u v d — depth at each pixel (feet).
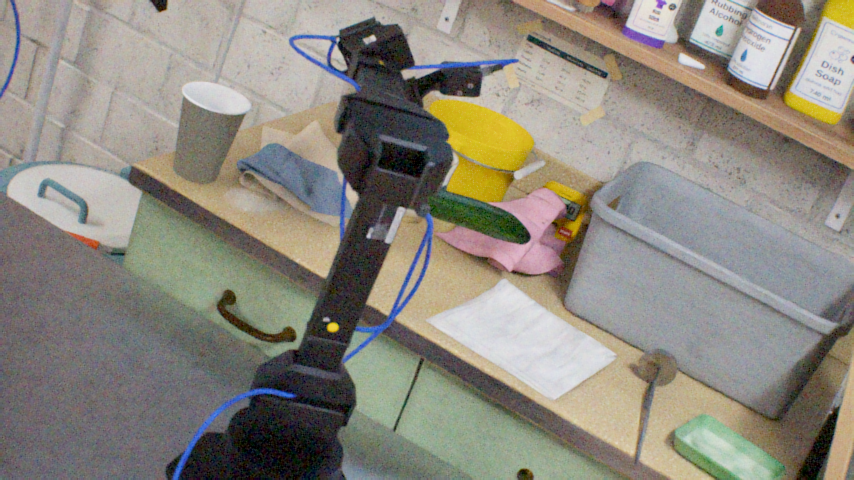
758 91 5.416
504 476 4.968
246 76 7.149
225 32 7.153
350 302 3.948
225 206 5.249
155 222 5.432
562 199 6.019
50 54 7.505
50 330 4.853
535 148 6.433
